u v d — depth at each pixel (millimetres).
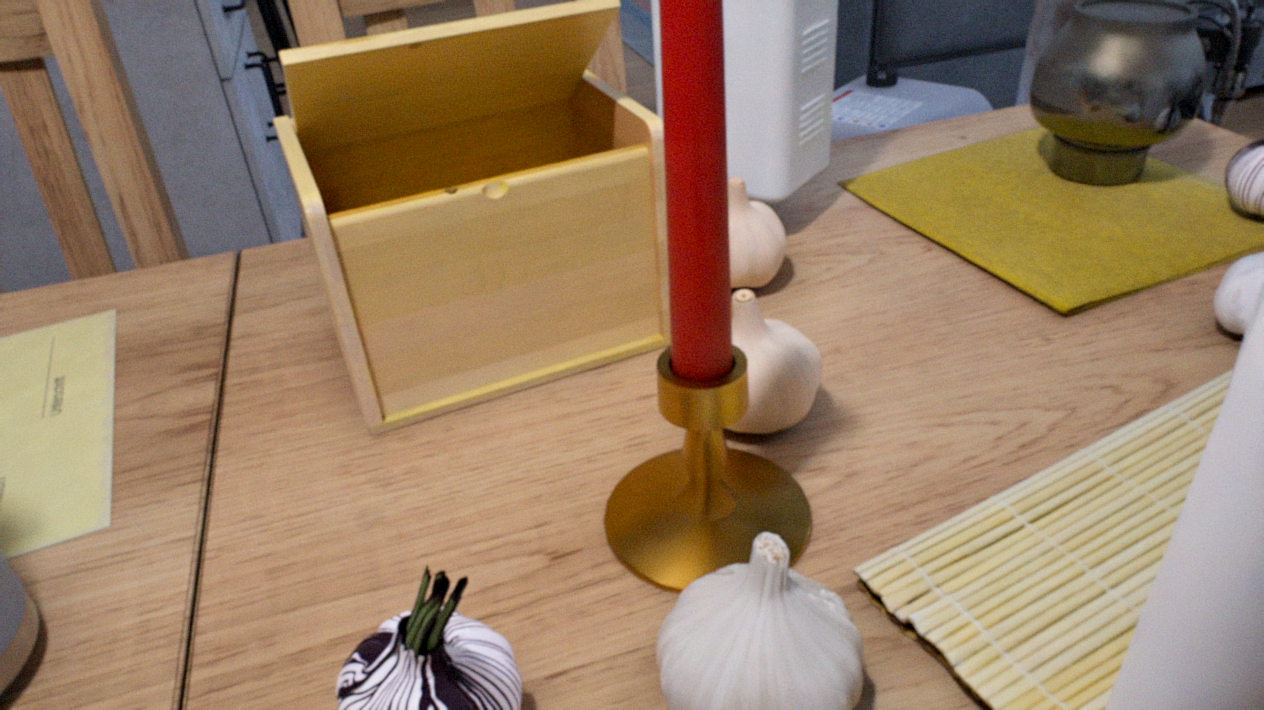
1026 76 1522
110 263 748
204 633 336
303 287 557
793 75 503
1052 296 481
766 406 384
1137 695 125
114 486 410
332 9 691
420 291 407
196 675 320
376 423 425
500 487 392
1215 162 621
